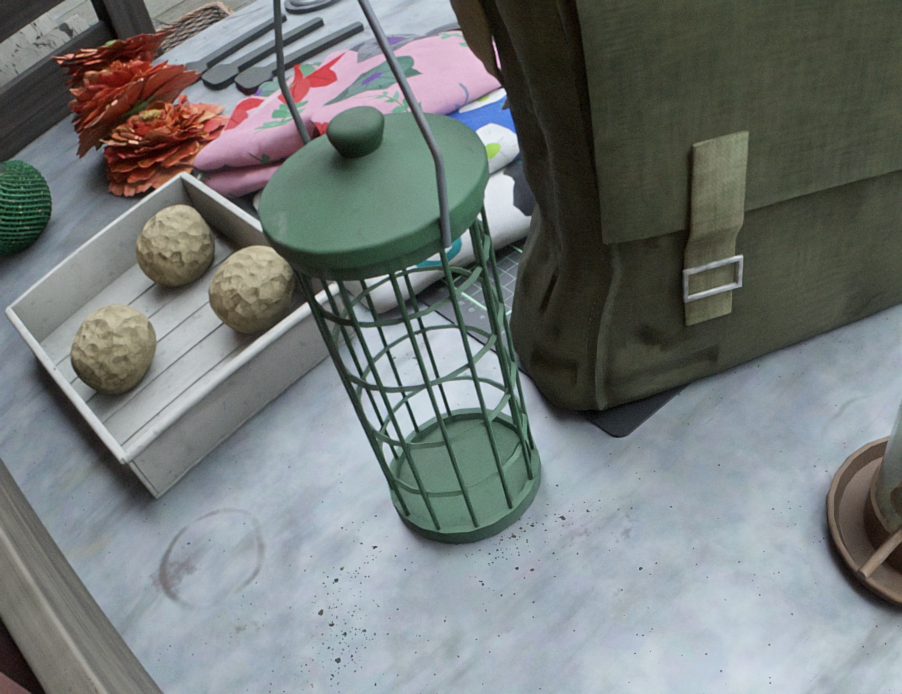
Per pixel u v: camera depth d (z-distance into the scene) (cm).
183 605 45.0
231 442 49.0
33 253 57.3
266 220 28.2
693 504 47.3
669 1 27.1
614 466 48.2
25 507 44.5
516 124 37.4
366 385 35.4
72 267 51.0
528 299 44.8
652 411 49.3
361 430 49.2
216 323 52.3
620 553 46.2
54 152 63.3
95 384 47.6
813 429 49.2
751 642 44.4
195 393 44.9
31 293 49.5
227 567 45.9
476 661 43.9
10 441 49.8
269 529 46.7
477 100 57.4
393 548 46.2
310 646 44.2
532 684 43.5
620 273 40.5
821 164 37.7
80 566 46.0
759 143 35.2
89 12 236.6
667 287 41.8
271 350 47.4
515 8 27.0
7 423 50.4
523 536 46.5
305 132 29.8
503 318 38.1
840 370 50.9
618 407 49.4
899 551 43.8
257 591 45.3
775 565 46.0
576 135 32.6
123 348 46.8
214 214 54.1
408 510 45.5
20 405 50.9
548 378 46.8
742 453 48.5
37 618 31.4
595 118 31.2
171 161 58.1
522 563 45.9
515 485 46.7
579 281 41.3
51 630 31.2
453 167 28.6
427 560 46.0
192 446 47.3
